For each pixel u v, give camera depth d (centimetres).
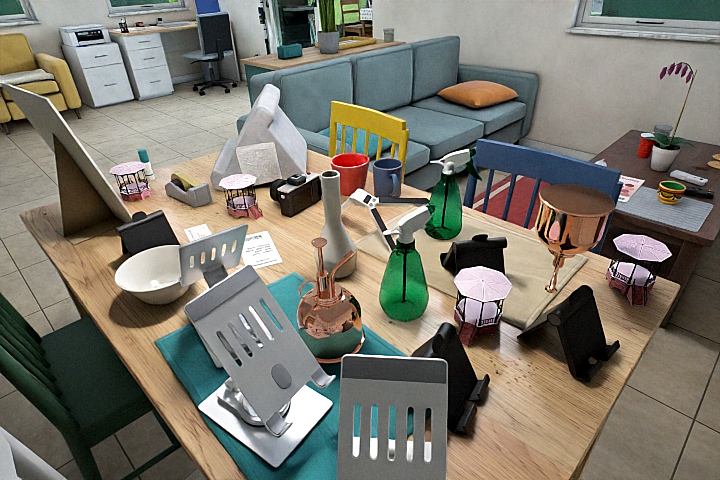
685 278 164.9
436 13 359.0
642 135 214.7
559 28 298.7
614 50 281.2
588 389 65.4
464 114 295.3
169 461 136.3
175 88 575.7
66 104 449.8
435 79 322.8
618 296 83.1
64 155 102.2
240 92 546.0
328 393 66.0
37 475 58.7
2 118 414.7
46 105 87.3
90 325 123.8
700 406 147.2
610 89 291.8
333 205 83.7
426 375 42.9
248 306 55.9
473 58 352.0
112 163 353.3
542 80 320.7
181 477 131.8
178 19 572.6
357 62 265.9
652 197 179.6
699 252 158.1
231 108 483.8
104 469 134.7
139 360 73.0
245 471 55.9
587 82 299.9
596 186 105.3
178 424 62.4
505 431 60.0
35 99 89.5
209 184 132.5
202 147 379.1
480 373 68.5
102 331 80.0
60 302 204.4
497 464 56.1
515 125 319.9
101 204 112.3
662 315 78.4
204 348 74.5
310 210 116.3
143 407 105.7
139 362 72.6
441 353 60.5
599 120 304.2
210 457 58.0
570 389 65.5
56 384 106.2
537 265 92.0
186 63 600.2
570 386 65.9
